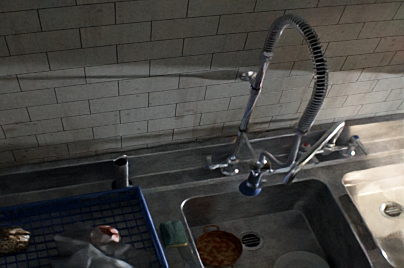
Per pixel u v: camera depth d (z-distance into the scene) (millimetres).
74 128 1535
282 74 1529
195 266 1650
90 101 1436
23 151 1582
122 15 1176
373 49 1518
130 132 1624
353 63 1561
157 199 1800
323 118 1826
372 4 1335
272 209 2076
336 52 1491
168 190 1827
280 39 1382
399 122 1931
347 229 1809
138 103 1496
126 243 1674
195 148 1754
